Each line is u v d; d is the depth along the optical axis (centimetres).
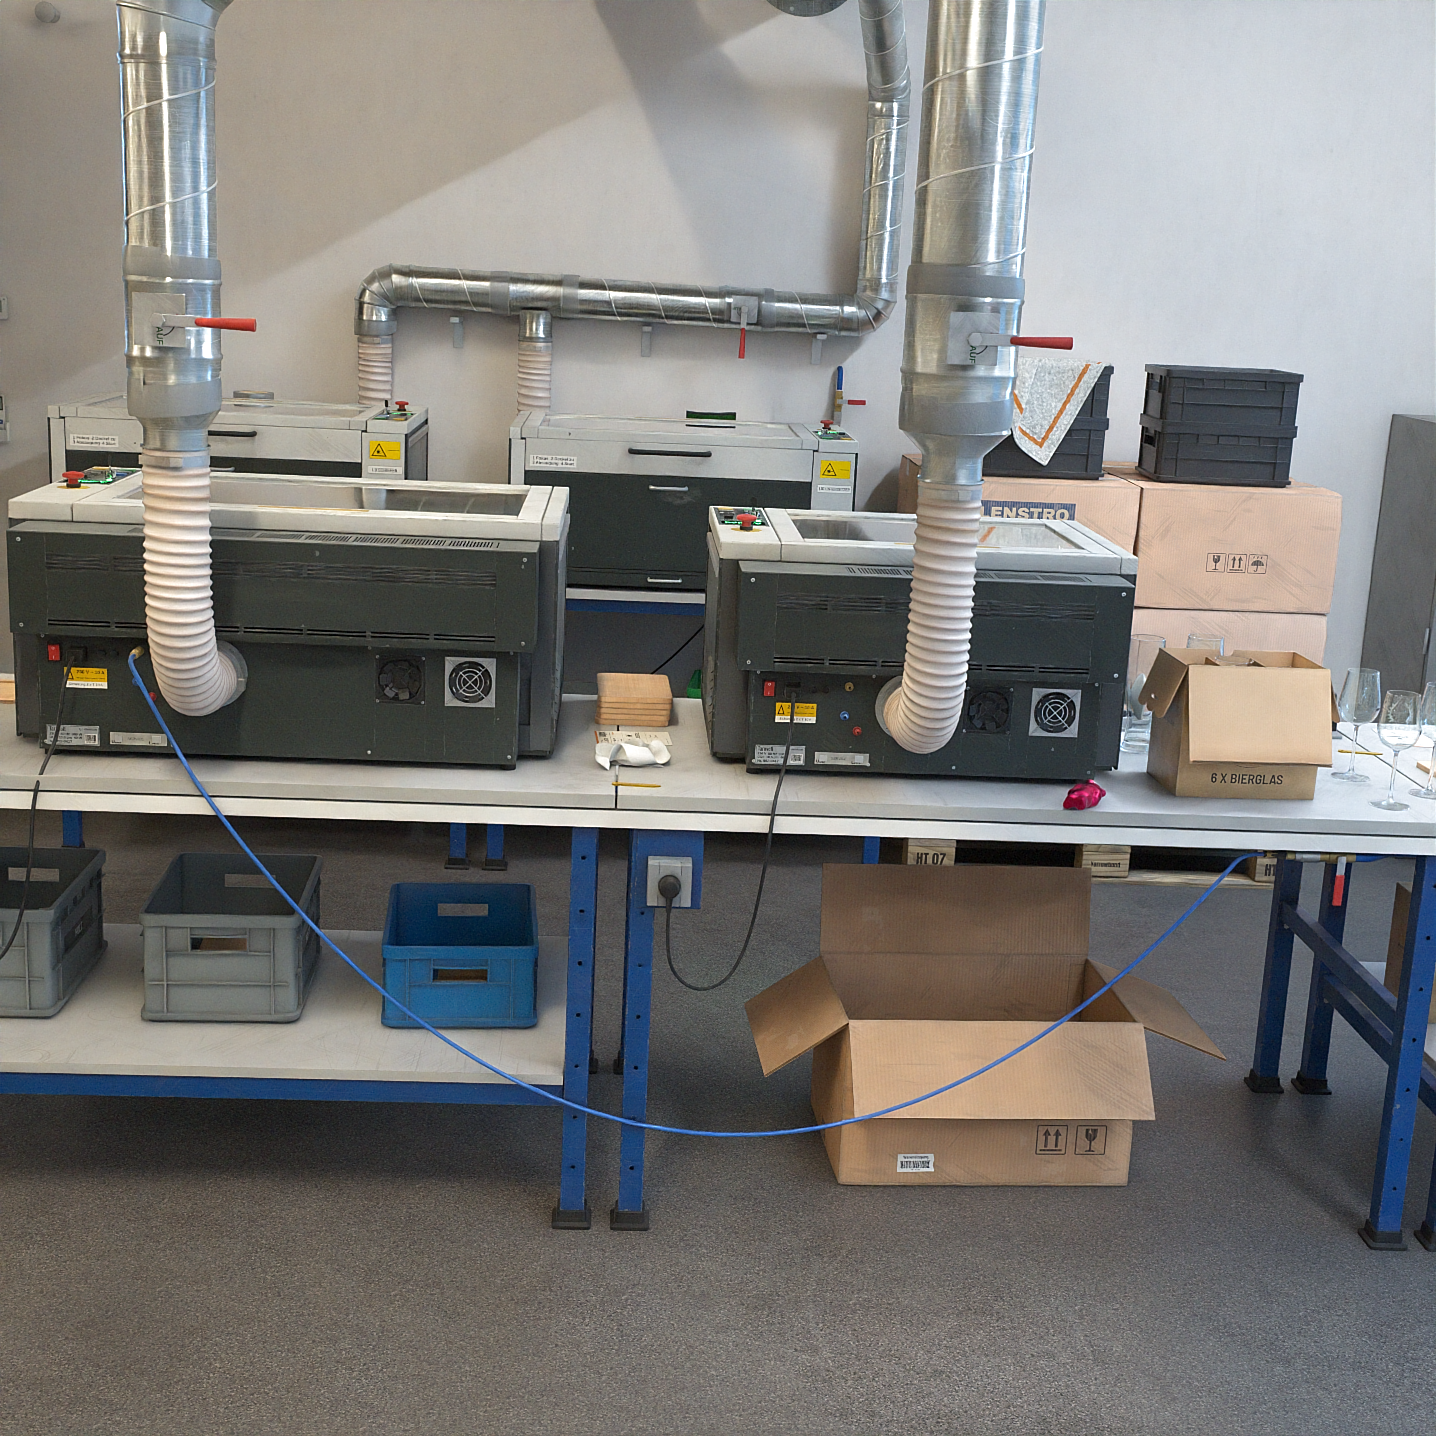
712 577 388.1
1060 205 622.0
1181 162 620.5
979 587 349.6
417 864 573.8
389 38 602.4
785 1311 339.0
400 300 605.4
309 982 391.8
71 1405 303.1
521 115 609.1
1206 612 569.1
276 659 348.5
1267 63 614.7
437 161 611.2
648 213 617.4
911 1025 378.9
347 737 352.3
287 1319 329.4
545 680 359.5
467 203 614.5
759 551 359.1
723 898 556.2
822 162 616.0
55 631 341.2
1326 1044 439.9
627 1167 362.8
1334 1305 350.5
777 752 359.8
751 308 606.2
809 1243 362.8
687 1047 449.9
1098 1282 354.0
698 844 348.7
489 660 350.0
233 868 407.2
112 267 614.7
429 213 614.7
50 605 340.2
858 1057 374.8
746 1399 312.4
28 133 604.6
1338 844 351.9
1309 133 620.1
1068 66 612.4
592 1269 349.9
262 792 341.2
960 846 616.3
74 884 383.2
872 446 637.2
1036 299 628.5
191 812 341.9
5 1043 361.5
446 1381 313.6
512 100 608.0
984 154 301.0
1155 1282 355.1
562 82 607.3
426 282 603.0
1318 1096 440.2
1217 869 606.5
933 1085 374.0
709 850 600.8
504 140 610.6
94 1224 358.0
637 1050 357.5
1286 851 355.9
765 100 611.0
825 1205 377.7
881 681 357.5
